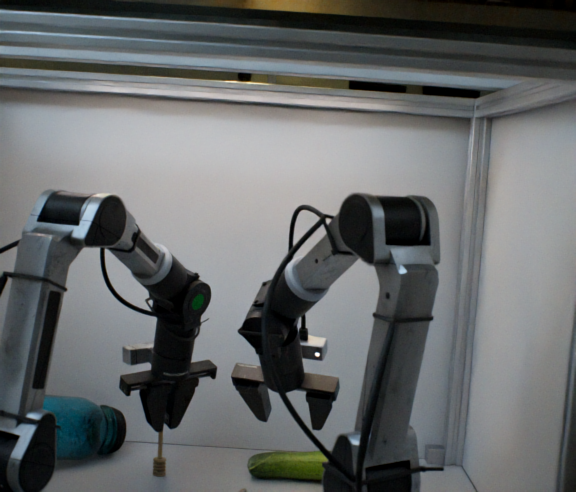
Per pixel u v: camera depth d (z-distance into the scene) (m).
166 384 1.268
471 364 1.441
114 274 1.446
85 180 1.430
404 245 0.930
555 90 0.981
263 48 0.826
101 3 2.343
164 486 1.279
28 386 0.936
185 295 1.199
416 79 1.219
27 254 0.959
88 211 0.982
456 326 1.437
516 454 1.146
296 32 0.825
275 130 1.428
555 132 1.069
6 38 0.820
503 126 1.329
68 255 0.973
